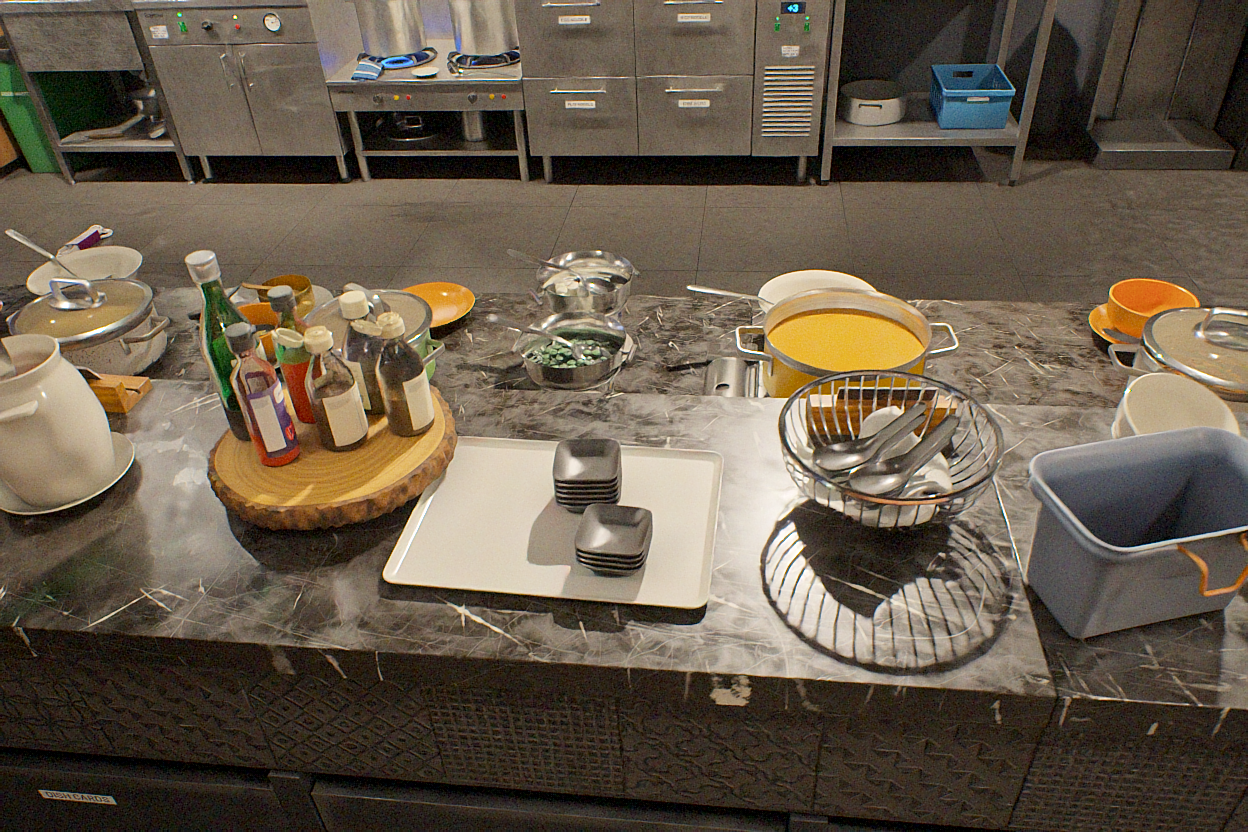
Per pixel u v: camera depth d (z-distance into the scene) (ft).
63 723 3.478
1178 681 2.665
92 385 3.943
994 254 11.828
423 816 3.596
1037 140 14.896
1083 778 2.958
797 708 2.812
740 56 12.746
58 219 14.122
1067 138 14.907
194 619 3.029
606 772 3.252
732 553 3.159
